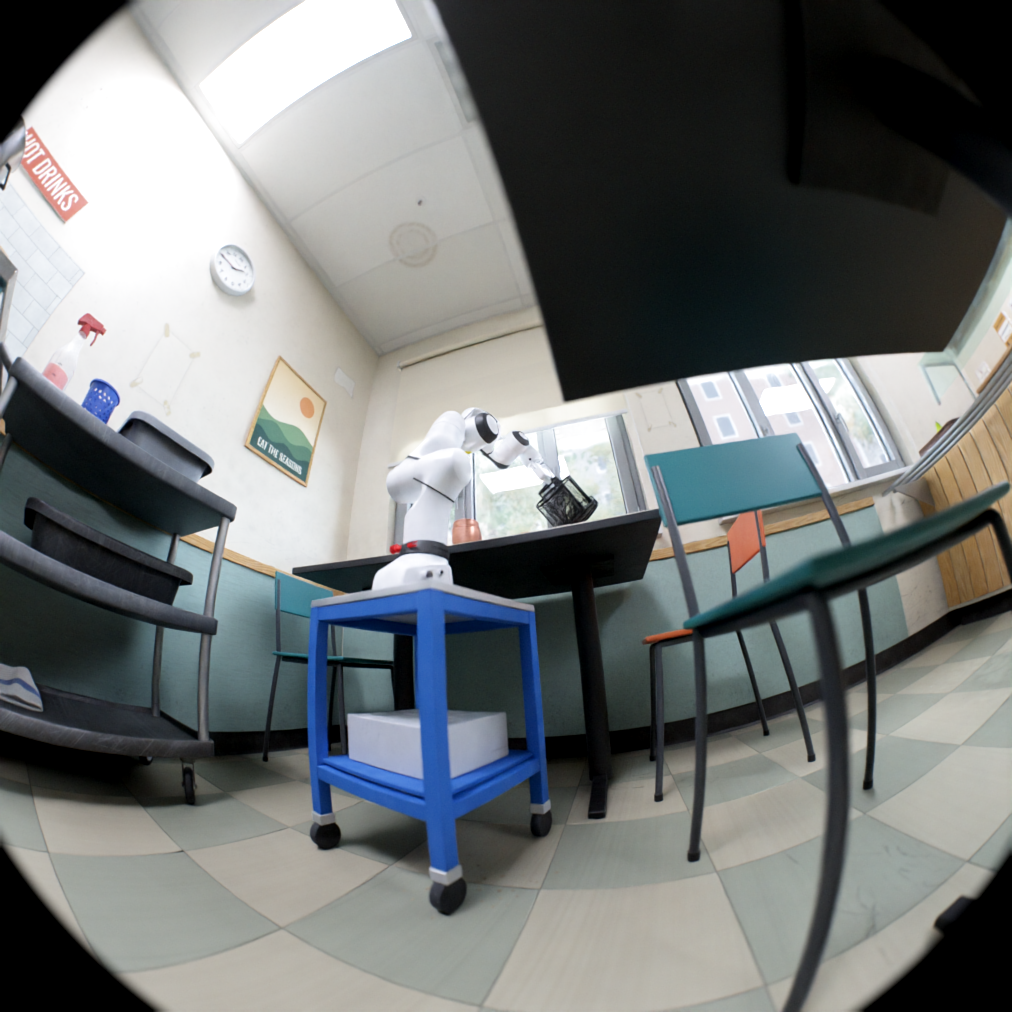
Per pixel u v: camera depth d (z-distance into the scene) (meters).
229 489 1.283
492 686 1.502
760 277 0.268
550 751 1.316
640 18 0.084
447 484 0.867
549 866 0.467
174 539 0.916
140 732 0.461
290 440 1.698
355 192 1.555
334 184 1.476
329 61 0.798
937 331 0.251
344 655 1.764
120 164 0.449
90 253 0.496
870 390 1.493
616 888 0.357
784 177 0.169
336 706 1.611
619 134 0.170
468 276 2.215
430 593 0.554
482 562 1.041
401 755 0.545
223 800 0.540
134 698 0.630
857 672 0.995
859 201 0.157
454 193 1.670
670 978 0.128
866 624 0.423
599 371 0.397
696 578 1.436
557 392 2.047
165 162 0.686
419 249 1.984
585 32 0.101
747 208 0.206
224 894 0.208
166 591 0.639
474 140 1.383
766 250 0.239
